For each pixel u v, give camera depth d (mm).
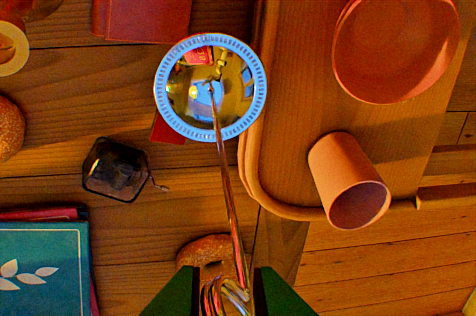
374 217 557
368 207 568
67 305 690
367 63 517
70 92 529
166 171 613
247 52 433
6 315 683
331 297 2153
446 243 2091
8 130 511
